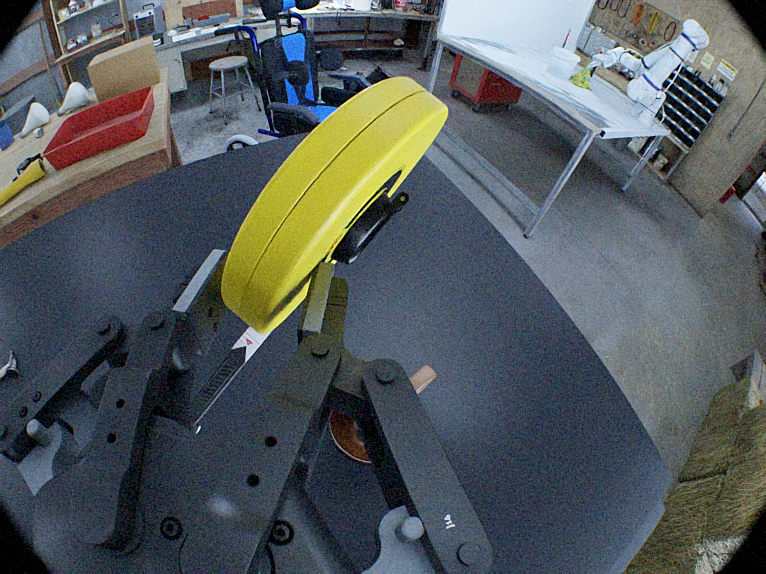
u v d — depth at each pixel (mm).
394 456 62
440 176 645
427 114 85
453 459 335
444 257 513
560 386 405
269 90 1217
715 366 1495
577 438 361
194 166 571
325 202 74
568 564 255
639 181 2855
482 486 318
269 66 1122
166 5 1991
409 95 86
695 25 792
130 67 723
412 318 440
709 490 727
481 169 2233
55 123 680
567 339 454
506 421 369
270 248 78
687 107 2299
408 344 416
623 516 290
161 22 1812
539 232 1918
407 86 88
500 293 487
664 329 1617
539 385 403
